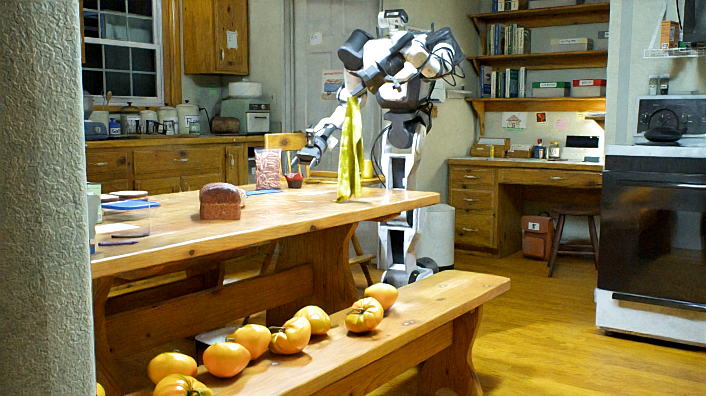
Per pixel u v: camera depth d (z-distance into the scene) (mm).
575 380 2775
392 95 2967
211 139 4595
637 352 3106
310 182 3199
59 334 906
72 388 928
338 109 3252
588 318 3628
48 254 885
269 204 2405
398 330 1963
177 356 1495
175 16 5046
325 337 1899
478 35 5527
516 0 5059
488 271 4722
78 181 913
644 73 3686
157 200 2510
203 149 4551
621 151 3201
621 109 3771
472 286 2473
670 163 3092
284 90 5107
